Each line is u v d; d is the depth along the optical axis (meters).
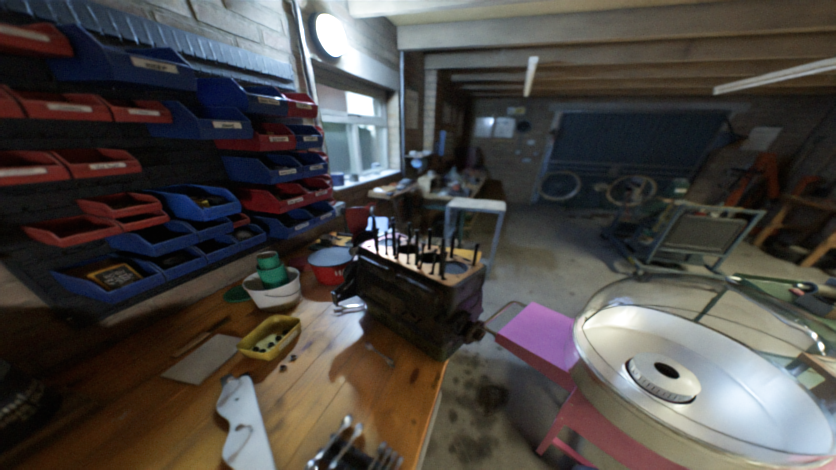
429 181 2.401
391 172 2.148
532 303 1.157
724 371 0.823
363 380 0.625
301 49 1.069
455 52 2.219
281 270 0.842
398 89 1.971
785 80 2.558
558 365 0.846
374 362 0.674
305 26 1.079
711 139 3.750
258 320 0.810
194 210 0.668
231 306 0.870
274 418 0.537
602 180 4.443
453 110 3.640
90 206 0.575
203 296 0.911
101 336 0.683
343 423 0.505
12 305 0.543
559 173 4.542
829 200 2.947
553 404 1.295
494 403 1.290
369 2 1.256
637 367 0.767
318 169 1.038
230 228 0.769
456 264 0.618
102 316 0.670
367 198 1.864
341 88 1.530
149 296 0.756
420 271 0.574
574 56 2.023
